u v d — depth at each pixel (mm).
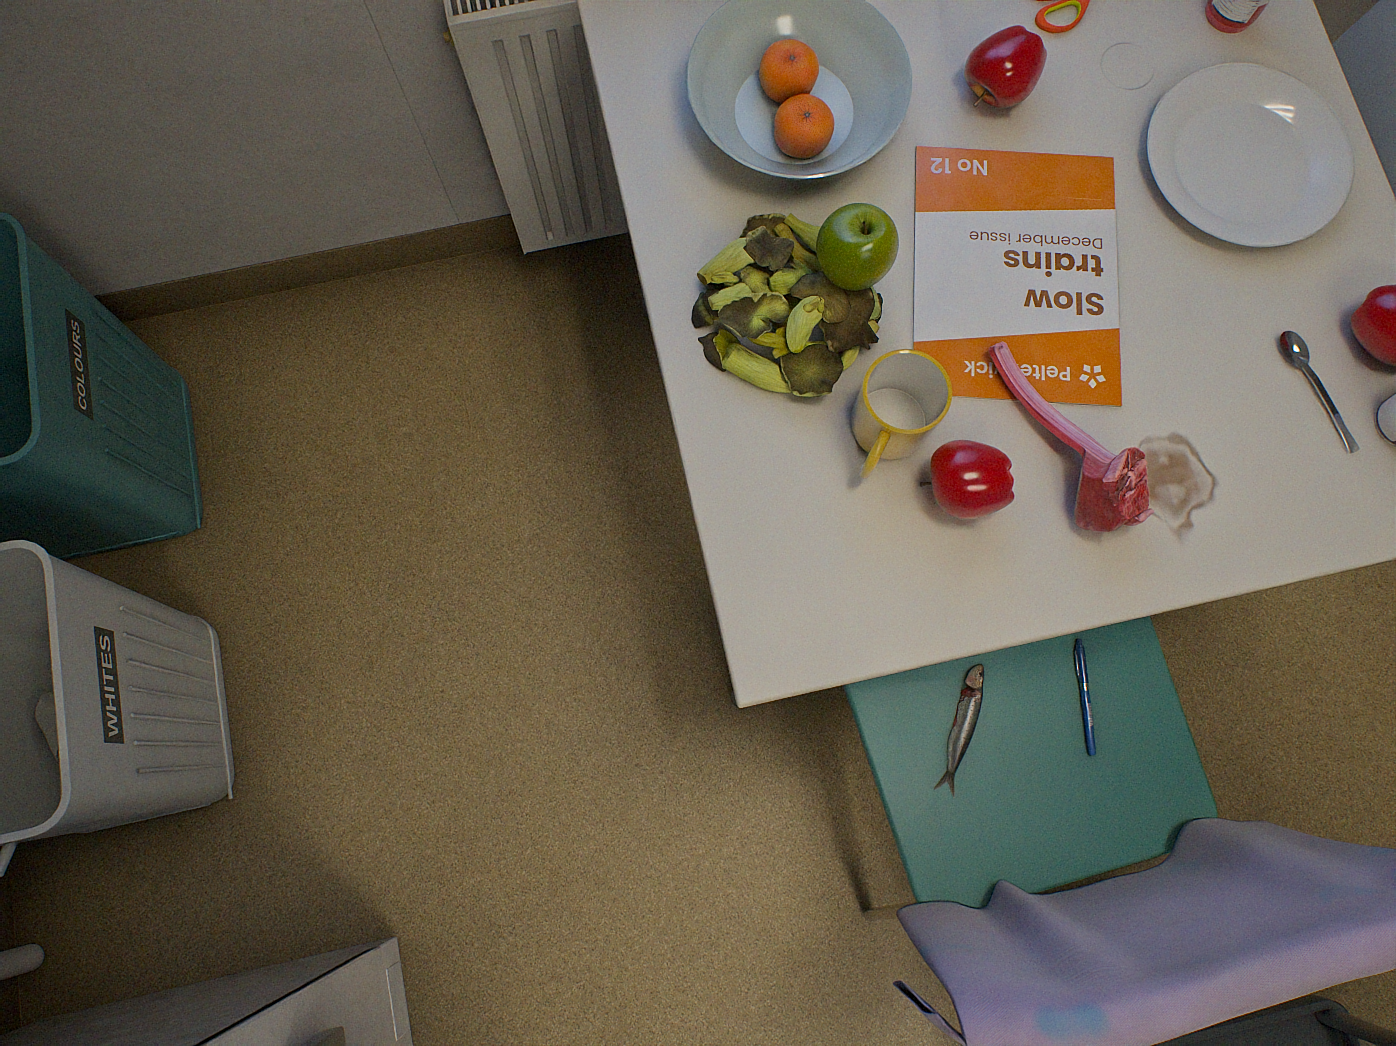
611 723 1685
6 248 1398
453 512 1763
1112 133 1099
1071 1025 825
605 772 1667
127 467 1500
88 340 1460
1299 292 1059
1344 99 1110
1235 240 1047
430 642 1713
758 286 1028
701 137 1095
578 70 1320
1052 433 1000
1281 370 1039
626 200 1078
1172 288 1059
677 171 1086
